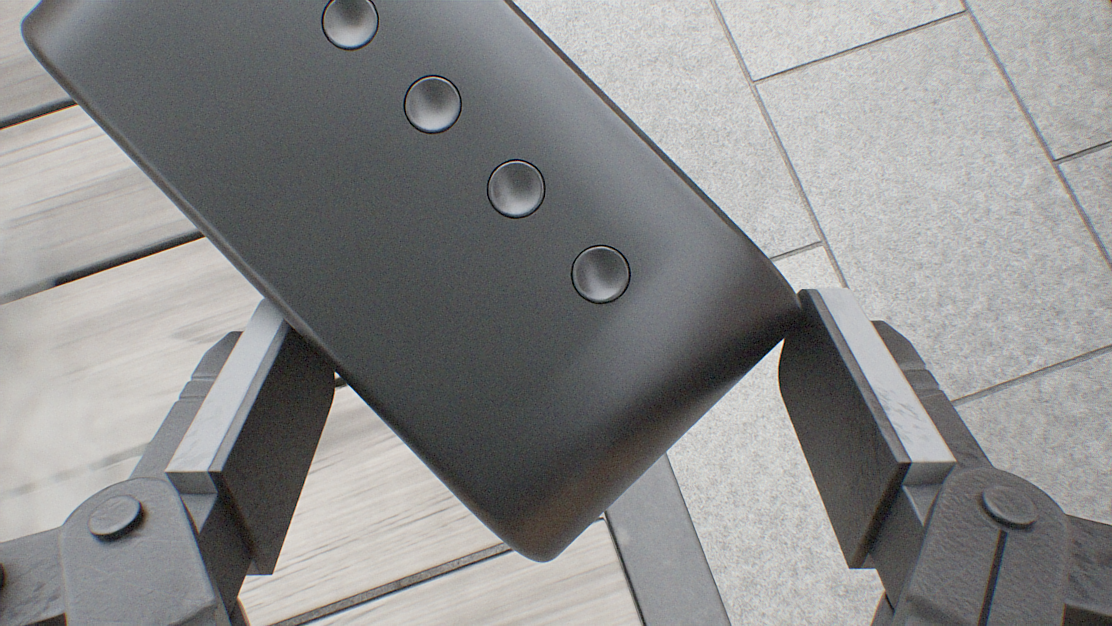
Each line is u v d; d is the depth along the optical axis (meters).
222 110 0.094
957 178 1.089
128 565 0.067
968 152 1.098
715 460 1.009
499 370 0.092
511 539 0.094
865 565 0.090
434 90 0.093
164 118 0.094
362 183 0.093
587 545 0.285
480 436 0.092
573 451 0.092
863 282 1.058
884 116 1.117
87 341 0.313
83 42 0.095
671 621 0.278
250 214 0.094
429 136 0.093
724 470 1.005
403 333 0.093
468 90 0.092
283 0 0.094
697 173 1.109
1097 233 1.061
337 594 0.285
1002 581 0.064
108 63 0.095
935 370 1.025
